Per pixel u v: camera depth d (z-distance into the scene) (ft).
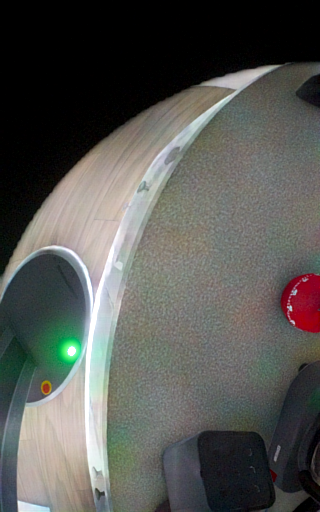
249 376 1.088
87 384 2.293
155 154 1.828
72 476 3.078
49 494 2.717
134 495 0.913
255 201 0.723
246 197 0.694
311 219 0.901
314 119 0.604
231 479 0.823
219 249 0.745
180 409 0.929
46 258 1.228
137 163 1.744
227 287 0.838
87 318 1.999
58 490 2.877
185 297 0.754
